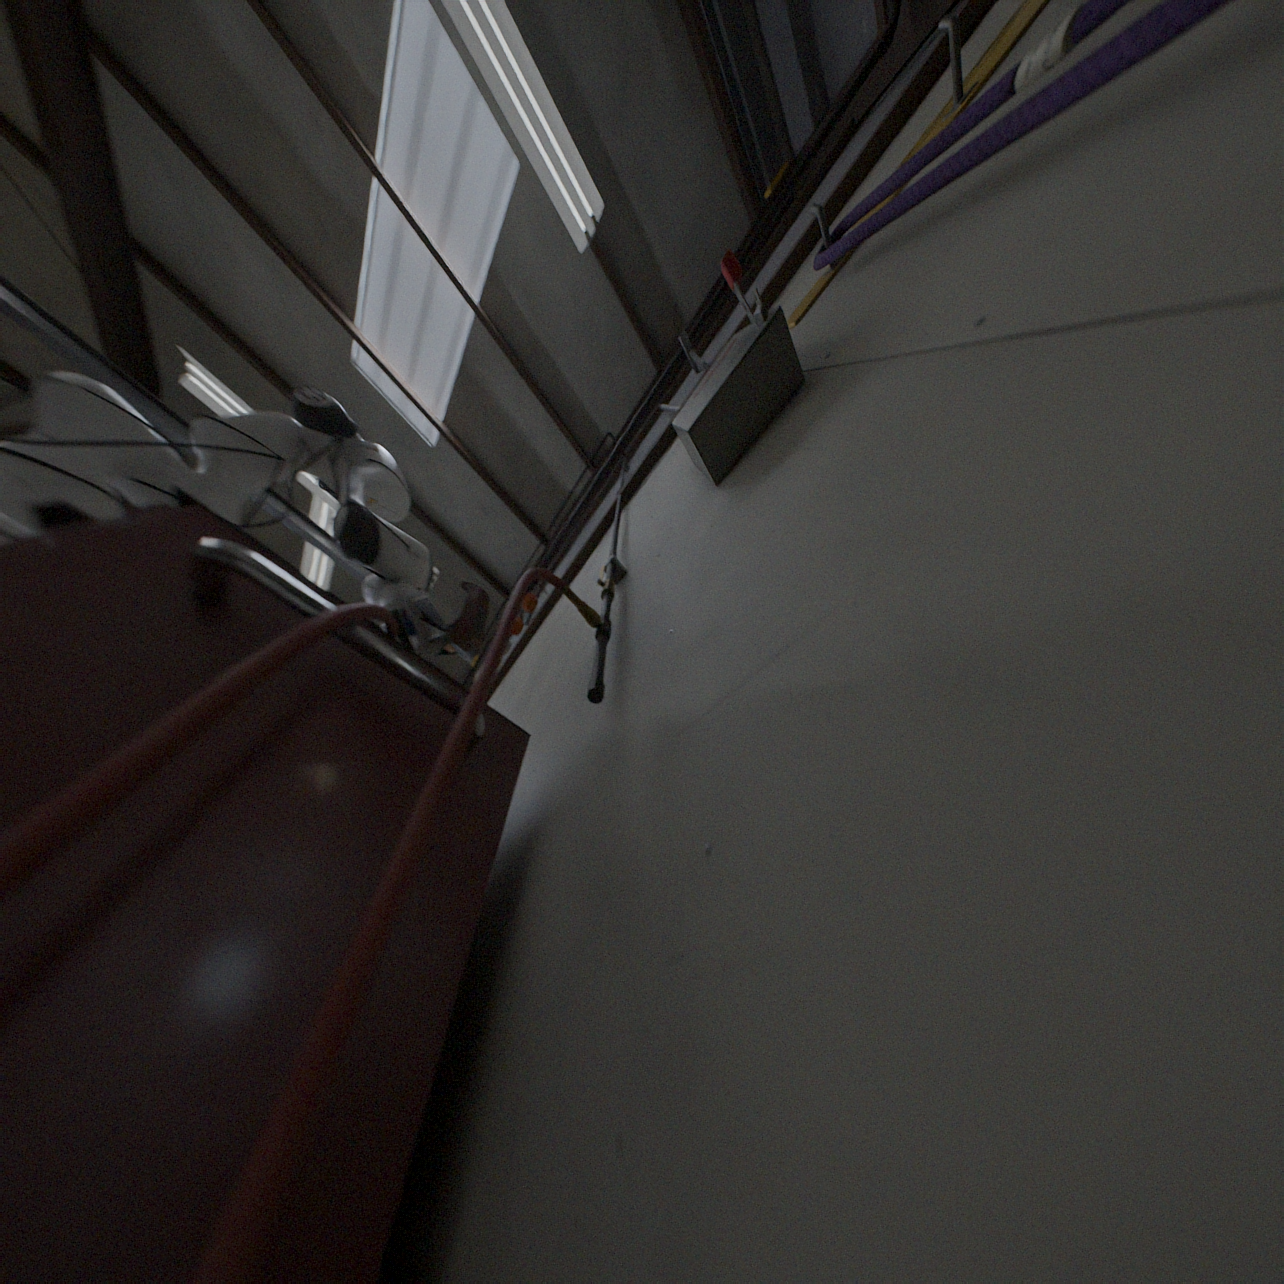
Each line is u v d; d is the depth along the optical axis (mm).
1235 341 138
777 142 1873
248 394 3442
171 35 2066
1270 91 173
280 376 3320
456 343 3124
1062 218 251
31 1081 154
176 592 279
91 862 193
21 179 2509
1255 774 92
